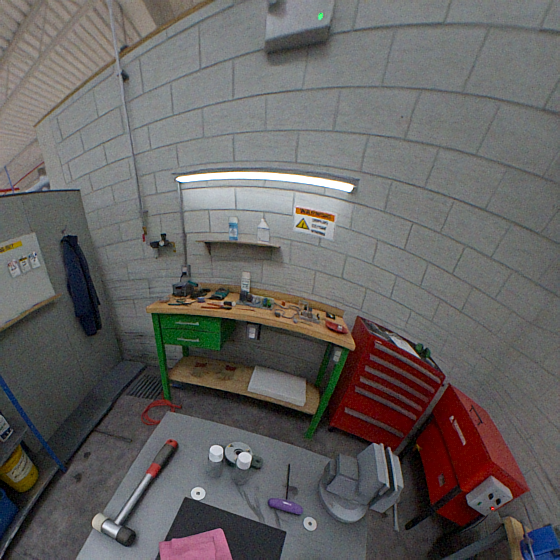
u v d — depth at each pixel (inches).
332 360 44.03
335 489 18.10
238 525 19.72
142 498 22.14
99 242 51.37
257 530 19.29
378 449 15.07
